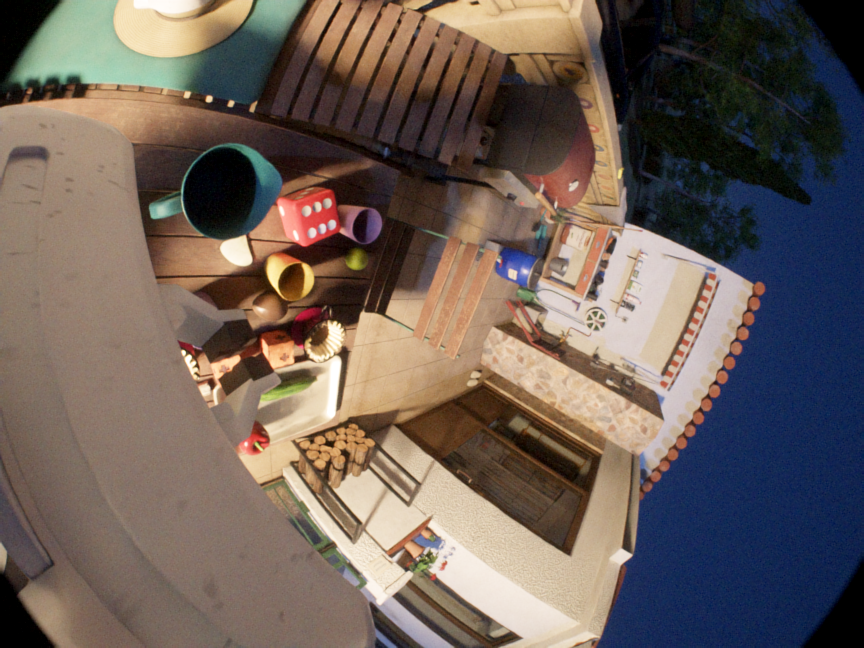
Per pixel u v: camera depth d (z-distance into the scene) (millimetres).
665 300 3070
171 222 334
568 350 3694
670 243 2933
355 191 591
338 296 696
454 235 2154
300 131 754
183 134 278
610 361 3630
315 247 585
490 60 771
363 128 762
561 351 3415
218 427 59
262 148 396
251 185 343
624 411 2588
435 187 1763
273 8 400
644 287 3247
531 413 3870
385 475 2122
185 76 372
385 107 1209
